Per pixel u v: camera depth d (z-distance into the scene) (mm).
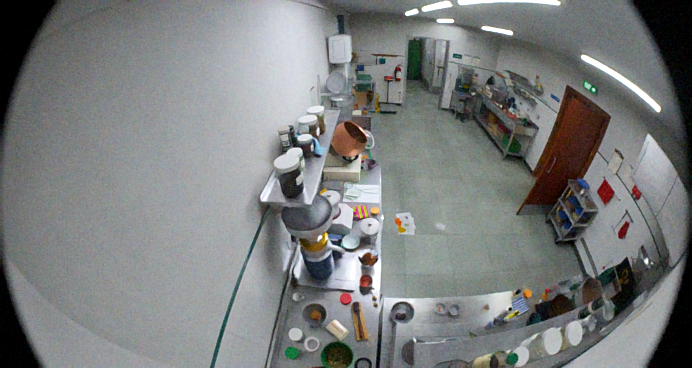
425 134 4688
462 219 2892
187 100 491
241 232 867
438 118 5361
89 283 191
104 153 251
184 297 499
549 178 2259
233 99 727
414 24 4239
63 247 138
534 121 3333
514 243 2489
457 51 4511
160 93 383
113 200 285
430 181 3513
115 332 221
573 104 1440
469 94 4851
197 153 575
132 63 263
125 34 204
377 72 5349
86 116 183
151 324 345
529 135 3395
